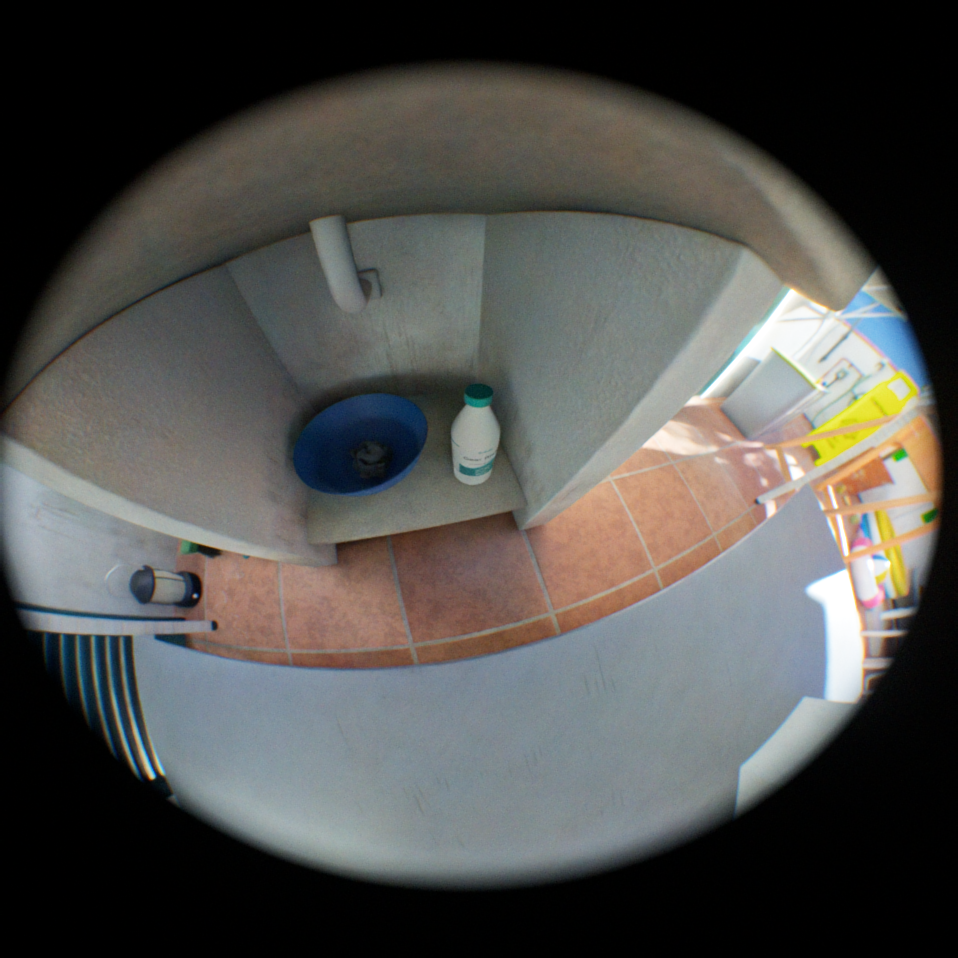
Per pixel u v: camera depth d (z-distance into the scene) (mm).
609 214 78
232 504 220
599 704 169
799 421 944
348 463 458
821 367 685
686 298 74
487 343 411
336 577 452
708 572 250
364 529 393
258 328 283
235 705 133
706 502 555
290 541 326
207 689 134
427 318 389
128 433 89
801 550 240
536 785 104
